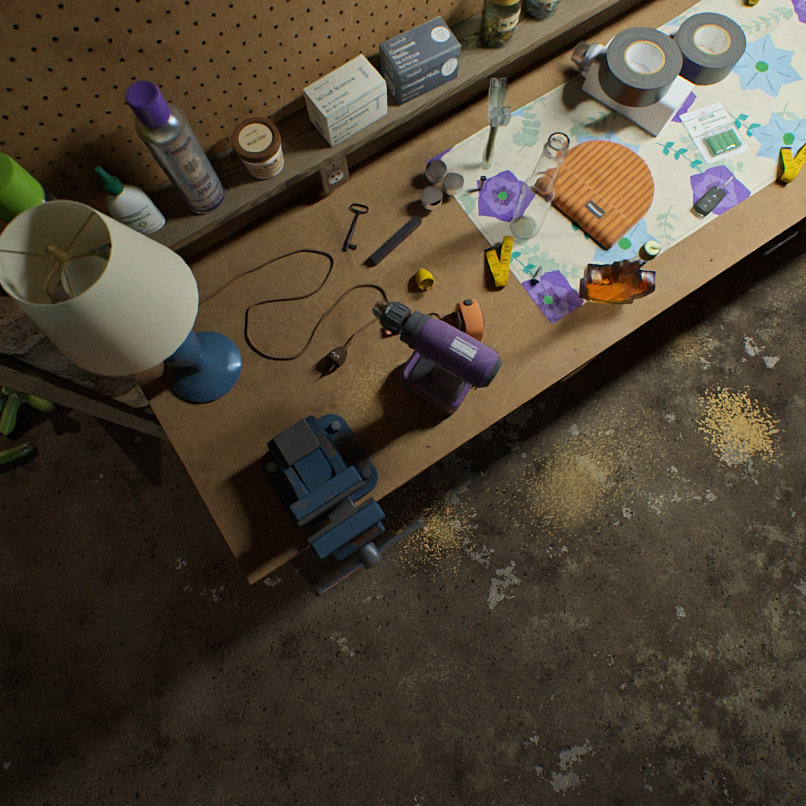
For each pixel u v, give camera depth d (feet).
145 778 5.159
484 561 5.632
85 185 2.386
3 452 5.796
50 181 2.273
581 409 6.027
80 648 5.437
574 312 3.147
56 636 5.465
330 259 3.234
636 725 5.259
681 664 5.391
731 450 5.901
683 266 3.217
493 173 3.371
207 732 5.251
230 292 3.182
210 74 2.276
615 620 5.490
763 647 5.429
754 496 5.791
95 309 1.783
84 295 1.723
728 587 5.567
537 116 3.472
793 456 5.895
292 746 5.220
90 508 5.773
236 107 2.492
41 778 5.163
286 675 5.371
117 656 5.418
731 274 6.424
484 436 5.954
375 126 2.712
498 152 3.408
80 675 5.377
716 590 5.560
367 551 2.606
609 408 6.029
